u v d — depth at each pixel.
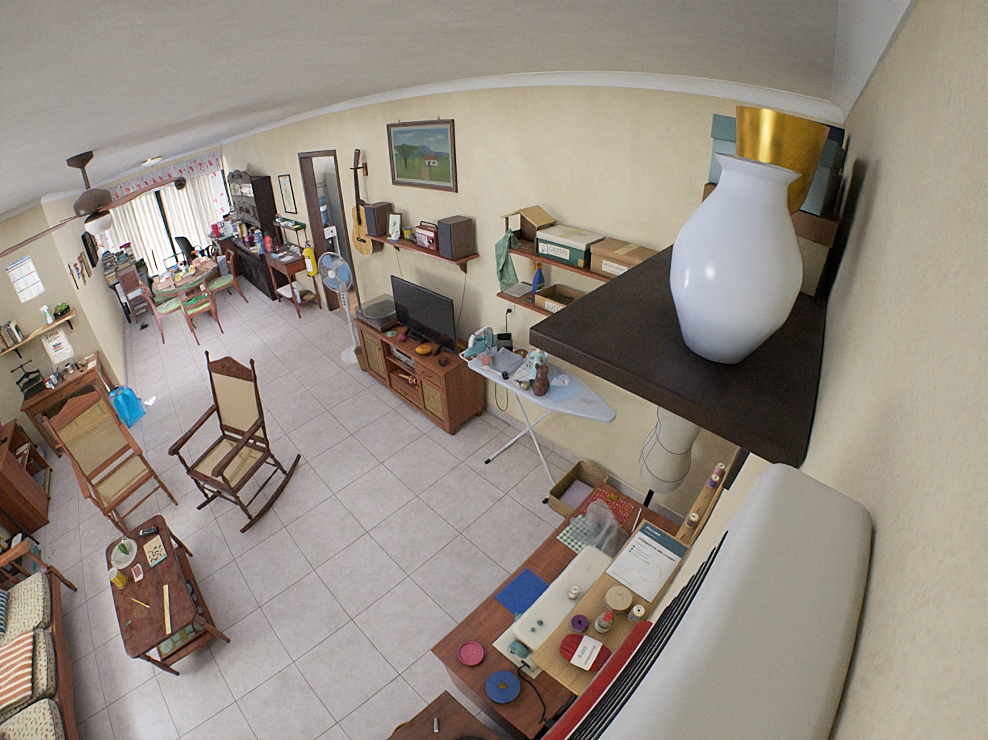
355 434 3.277
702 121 1.328
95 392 2.229
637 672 0.098
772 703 0.052
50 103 0.394
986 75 0.056
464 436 3.243
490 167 2.251
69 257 2.912
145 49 0.378
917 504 0.064
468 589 2.193
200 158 5.818
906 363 0.105
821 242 0.396
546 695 1.117
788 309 0.262
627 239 1.876
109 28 0.261
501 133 2.070
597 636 0.814
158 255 6.088
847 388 0.188
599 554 1.294
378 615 2.045
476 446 3.151
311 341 4.527
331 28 0.592
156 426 3.325
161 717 1.315
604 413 2.151
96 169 2.127
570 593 1.152
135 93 0.602
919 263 0.112
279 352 4.362
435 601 2.130
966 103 0.071
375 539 2.474
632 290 0.436
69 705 1.049
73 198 3.704
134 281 5.113
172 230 6.116
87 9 0.200
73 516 2.318
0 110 0.303
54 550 2.012
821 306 0.418
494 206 2.383
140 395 3.749
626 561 0.971
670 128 1.442
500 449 3.087
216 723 1.377
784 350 0.334
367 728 1.501
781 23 0.392
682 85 1.292
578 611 0.872
